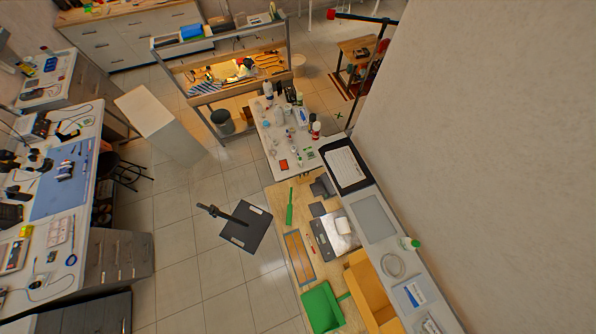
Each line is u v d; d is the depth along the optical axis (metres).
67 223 1.405
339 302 1.111
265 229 2.117
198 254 2.029
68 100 1.967
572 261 0.398
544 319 0.487
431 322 0.687
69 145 1.740
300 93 1.647
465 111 0.499
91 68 2.427
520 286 0.516
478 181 0.528
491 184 0.499
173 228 2.154
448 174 0.613
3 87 1.829
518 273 0.509
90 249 1.412
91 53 2.983
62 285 1.240
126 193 2.353
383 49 2.534
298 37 3.793
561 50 0.321
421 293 0.731
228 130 2.469
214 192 2.341
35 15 2.400
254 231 2.109
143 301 1.846
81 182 1.570
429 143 0.642
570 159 0.353
